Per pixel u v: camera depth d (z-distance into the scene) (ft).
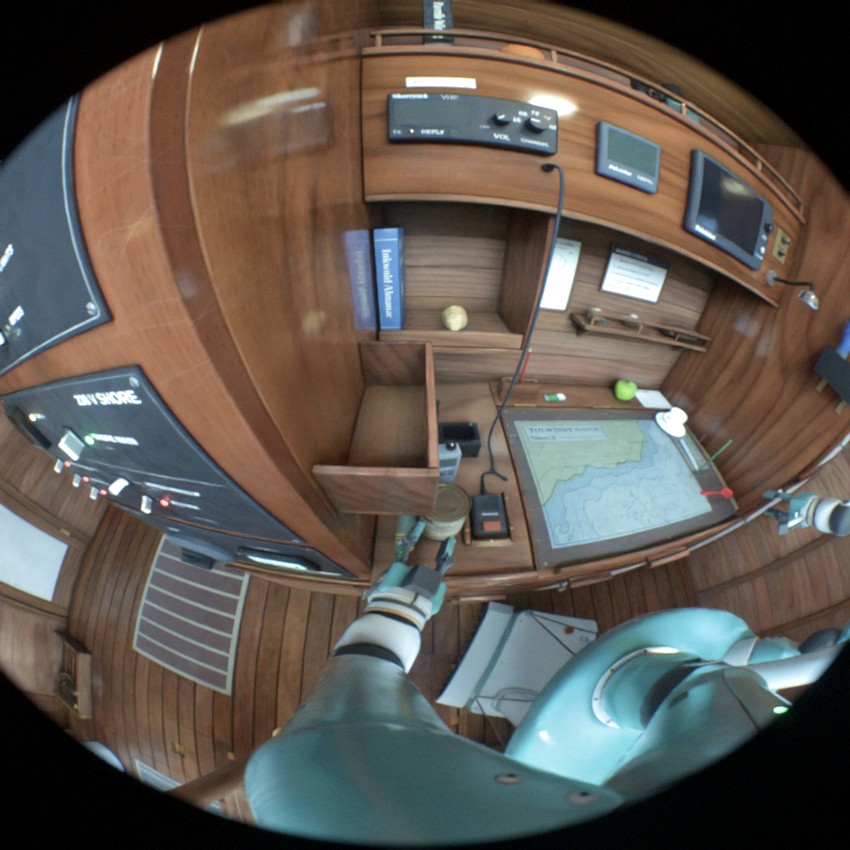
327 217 0.581
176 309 0.220
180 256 0.191
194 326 0.245
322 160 0.435
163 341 0.250
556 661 1.947
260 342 0.397
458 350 1.666
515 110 0.464
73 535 2.695
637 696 0.320
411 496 0.711
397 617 0.683
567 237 1.562
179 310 0.221
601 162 0.608
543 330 2.287
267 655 2.408
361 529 1.193
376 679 0.287
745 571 1.818
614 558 1.243
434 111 0.511
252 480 0.512
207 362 0.281
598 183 0.732
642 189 0.665
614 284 1.817
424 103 0.476
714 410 1.832
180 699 1.239
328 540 0.839
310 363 0.621
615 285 1.822
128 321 0.220
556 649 2.085
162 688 1.279
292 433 0.536
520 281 1.535
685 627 0.640
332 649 2.642
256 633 2.672
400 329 1.658
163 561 3.292
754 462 1.280
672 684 0.226
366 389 1.284
